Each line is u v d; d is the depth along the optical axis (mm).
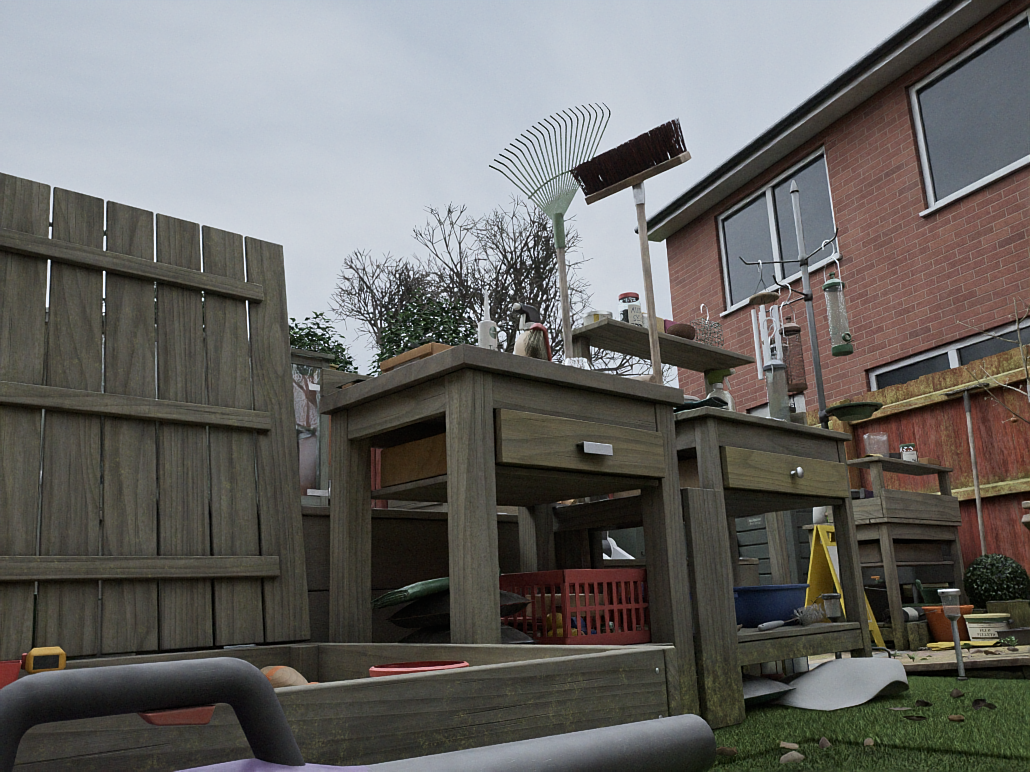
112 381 1838
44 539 1637
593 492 2130
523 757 830
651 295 2340
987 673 2814
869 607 4195
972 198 6984
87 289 1878
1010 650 3145
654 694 1159
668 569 2013
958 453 5497
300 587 1949
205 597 1798
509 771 806
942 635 4035
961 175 7174
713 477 2256
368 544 1990
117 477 1770
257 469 1991
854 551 2681
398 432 2165
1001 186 6753
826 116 8349
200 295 2059
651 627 2026
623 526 2423
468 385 1708
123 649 1657
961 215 7069
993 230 6794
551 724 1027
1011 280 6628
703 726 1020
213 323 2054
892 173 7752
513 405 1786
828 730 1958
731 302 9869
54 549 1642
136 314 1932
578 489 2057
